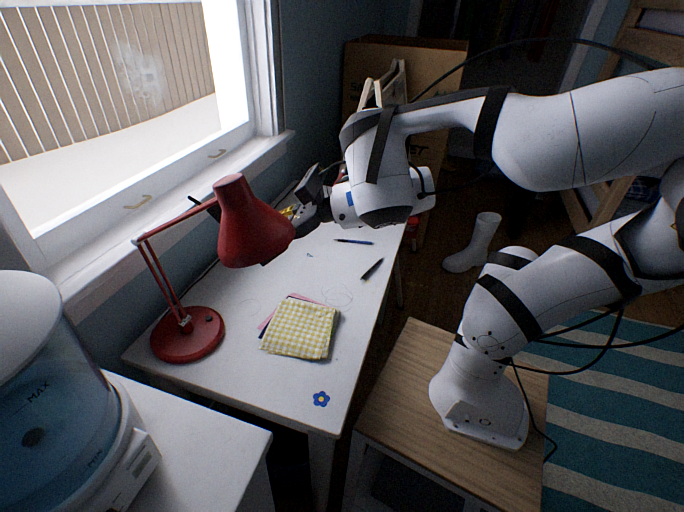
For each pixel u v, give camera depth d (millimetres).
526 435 755
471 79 3320
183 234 939
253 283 1004
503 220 2706
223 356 804
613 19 2240
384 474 1026
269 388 744
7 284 333
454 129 3622
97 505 373
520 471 705
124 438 415
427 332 987
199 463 477
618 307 488
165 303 952
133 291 831
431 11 3119
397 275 1779
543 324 530
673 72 332
